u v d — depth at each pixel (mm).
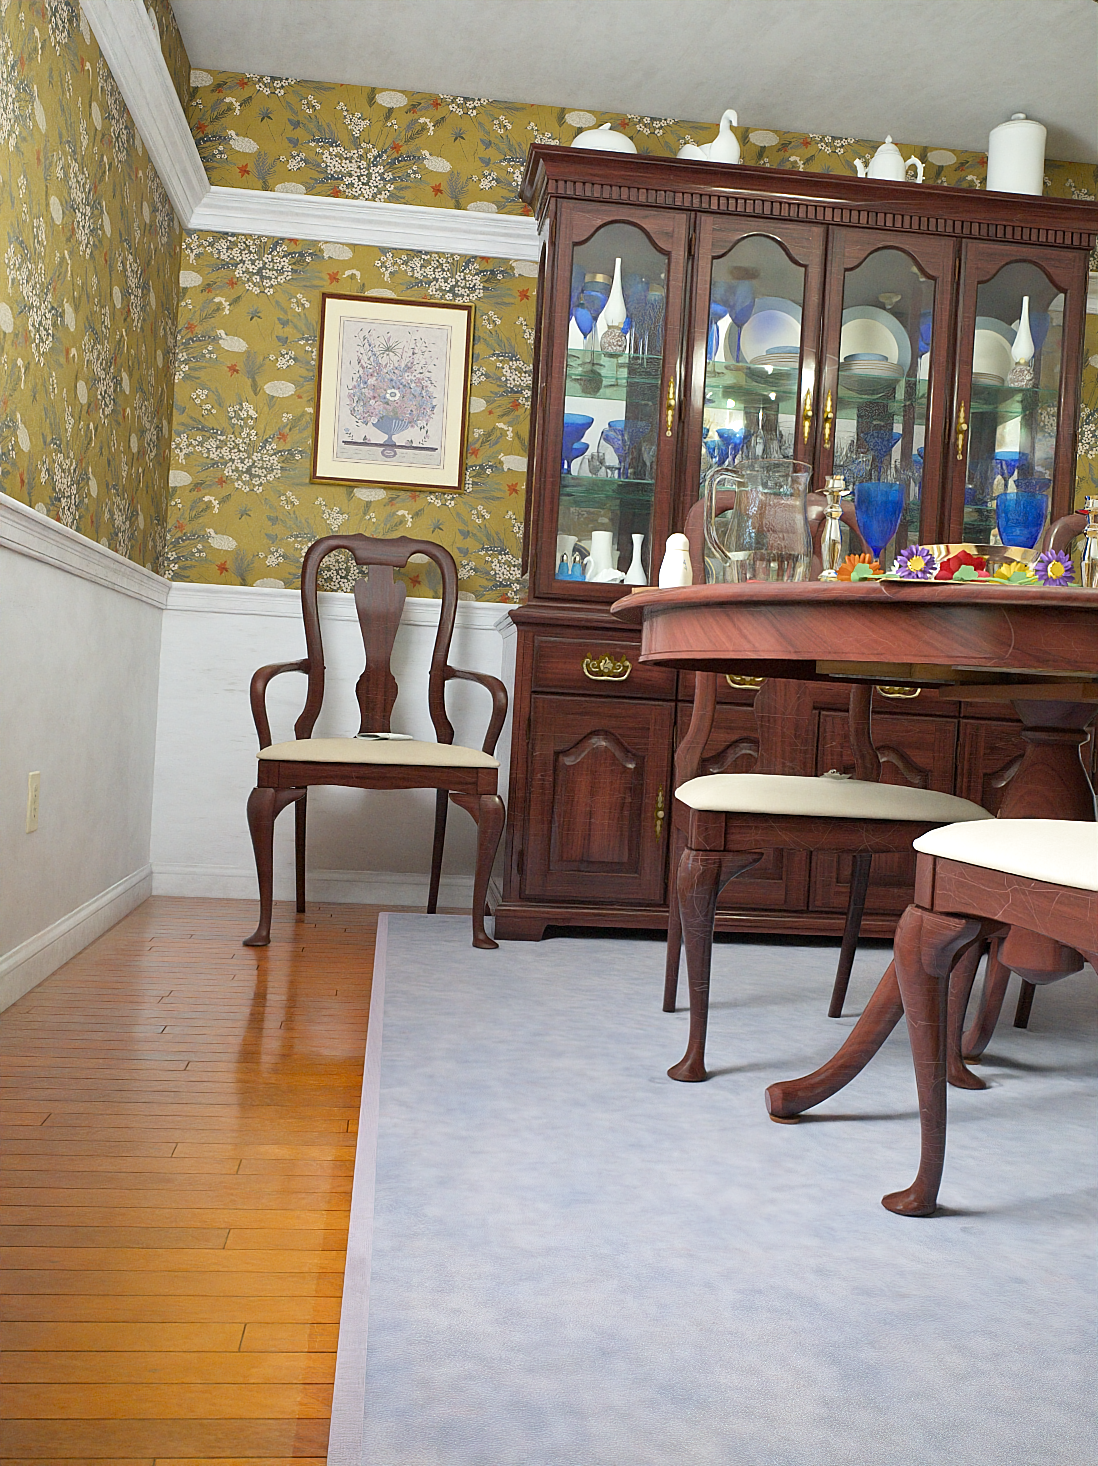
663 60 3650
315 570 3661
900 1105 2112
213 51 3745
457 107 3933
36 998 2530
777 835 2205
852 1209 1644
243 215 3839
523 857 3405
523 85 3843
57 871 2814
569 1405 1142
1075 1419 1167
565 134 3969
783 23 3421
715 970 3160
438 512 3951
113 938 3174
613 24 3474
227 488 3884
